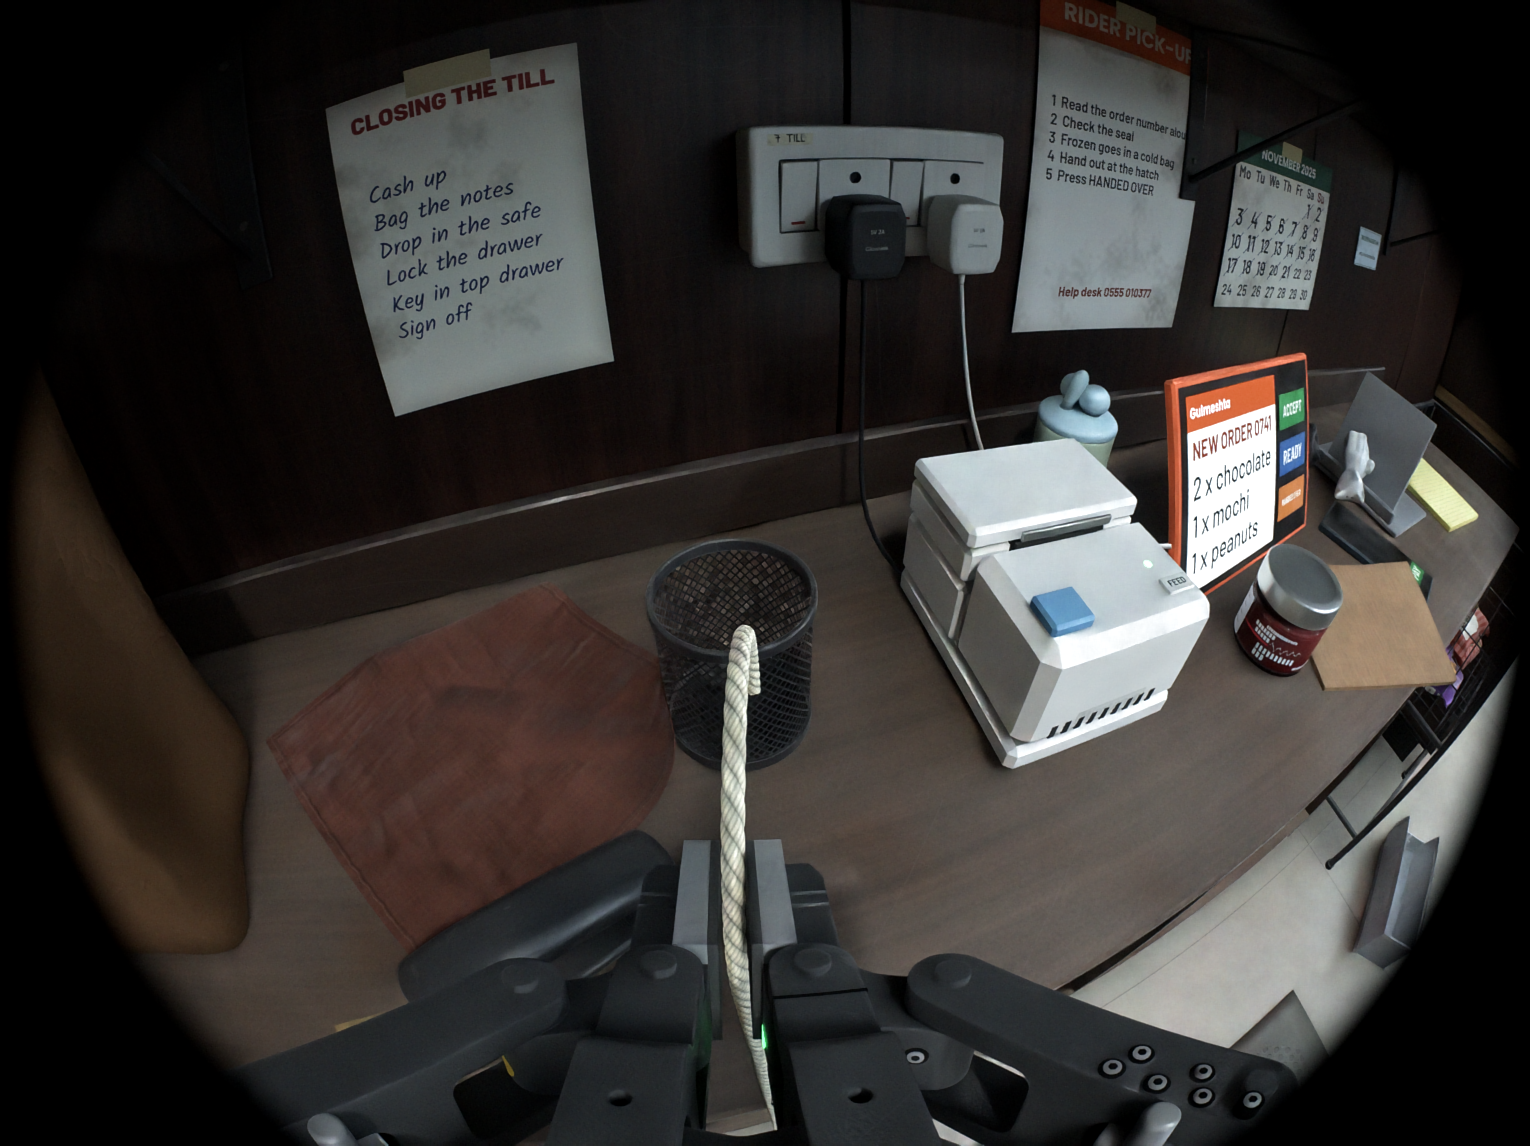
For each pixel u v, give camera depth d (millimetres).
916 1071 72
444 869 309
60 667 168
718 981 89
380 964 261
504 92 297
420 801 341
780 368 473
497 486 456
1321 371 691
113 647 221
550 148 328
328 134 271
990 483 383
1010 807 340
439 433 416
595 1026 72
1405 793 806
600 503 474
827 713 395
